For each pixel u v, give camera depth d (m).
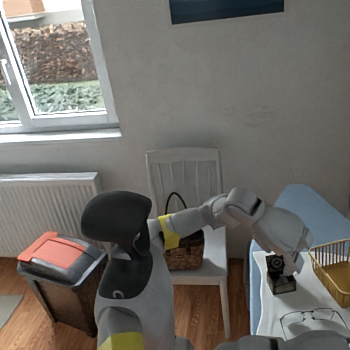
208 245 1.798
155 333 0.733
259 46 1.596
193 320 1.958
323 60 1.580
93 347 1.892
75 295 1.734
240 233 2.154
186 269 1.661
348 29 1.502
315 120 1.724
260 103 1.727
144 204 0.674
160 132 1.898
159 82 1.759
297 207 1.288
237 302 2.024
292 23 1.526
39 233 2.264
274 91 1.686
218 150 1.894
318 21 1.506
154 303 0.732
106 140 1.980
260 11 1.510
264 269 1.050
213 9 1.536
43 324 2.064
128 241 0.652
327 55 1.567
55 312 2.011
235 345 0.508
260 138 1.819
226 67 1.667
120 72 1.766
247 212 0.664
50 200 2.105
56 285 1.733
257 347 0.483
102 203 0.660
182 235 0.871
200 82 1.724
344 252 1.070
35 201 2.129
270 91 1.689
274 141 1.815
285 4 1.477
